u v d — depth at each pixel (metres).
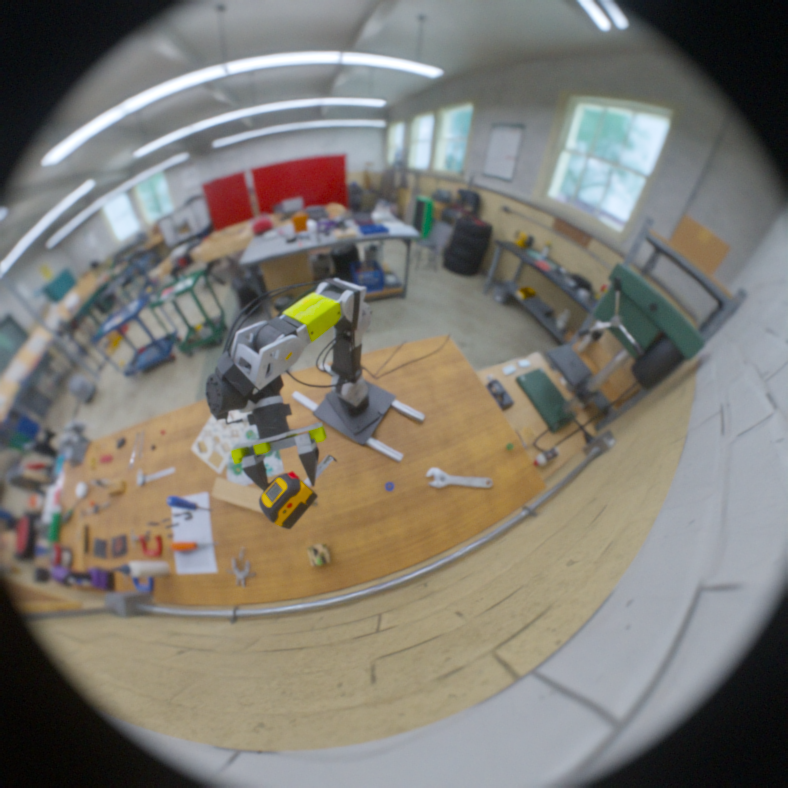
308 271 2.235
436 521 0.529
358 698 0.063
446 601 0.207
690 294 0.803
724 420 0.083
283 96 1.984
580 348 0.994
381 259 2.791
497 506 0.553
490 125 1.843
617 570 0.087
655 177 0.607
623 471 0.256
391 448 0.650
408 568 0.453
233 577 0.372
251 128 2.910
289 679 0.082
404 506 0.551
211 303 2.622
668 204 0.645
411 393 0.771
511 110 1.405
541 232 2.210
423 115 2.875
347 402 0.628
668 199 0.619
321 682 0.082
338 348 0.493
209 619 0.212
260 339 0.280
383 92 2.445
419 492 0.576
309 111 3.153
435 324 2.422
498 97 1.381
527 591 0.146
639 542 0.094
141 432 0.559
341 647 0.145
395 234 1.899
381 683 0.079
